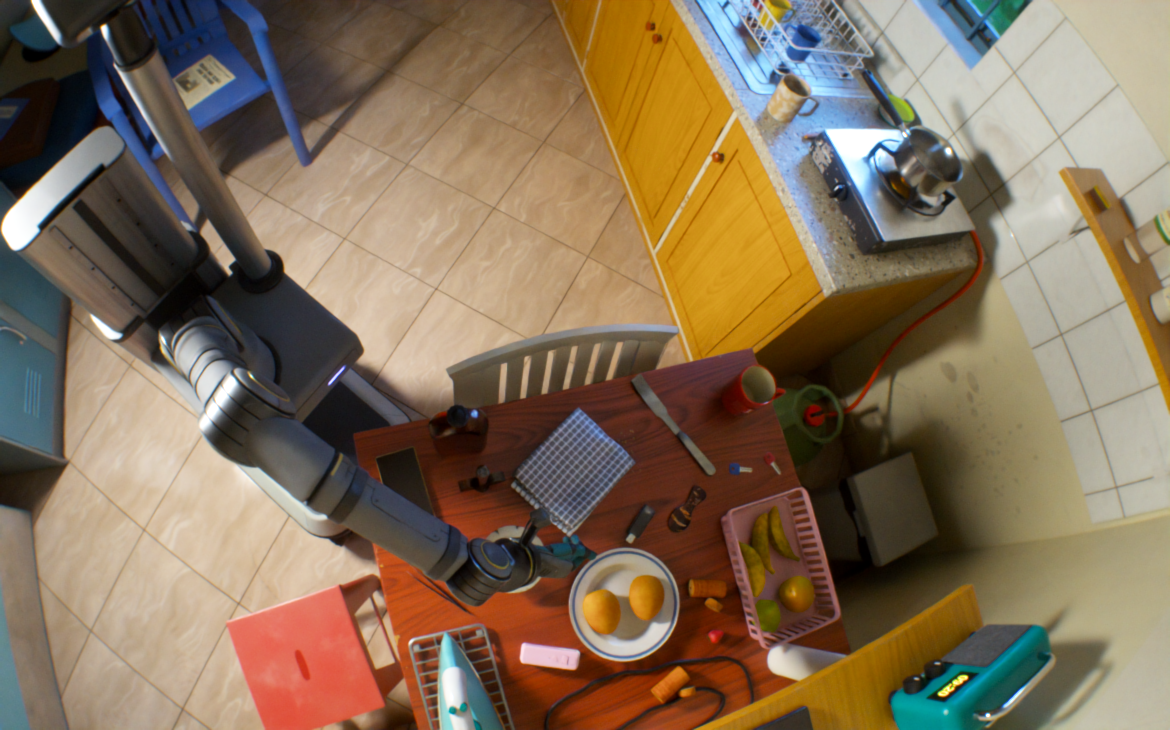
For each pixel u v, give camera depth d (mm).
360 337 1774
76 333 1560
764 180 1275
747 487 1040
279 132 2019
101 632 1240
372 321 1803
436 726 783
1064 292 1031
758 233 1350
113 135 566
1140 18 667
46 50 1371
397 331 1806
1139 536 800
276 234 1853
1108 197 830
